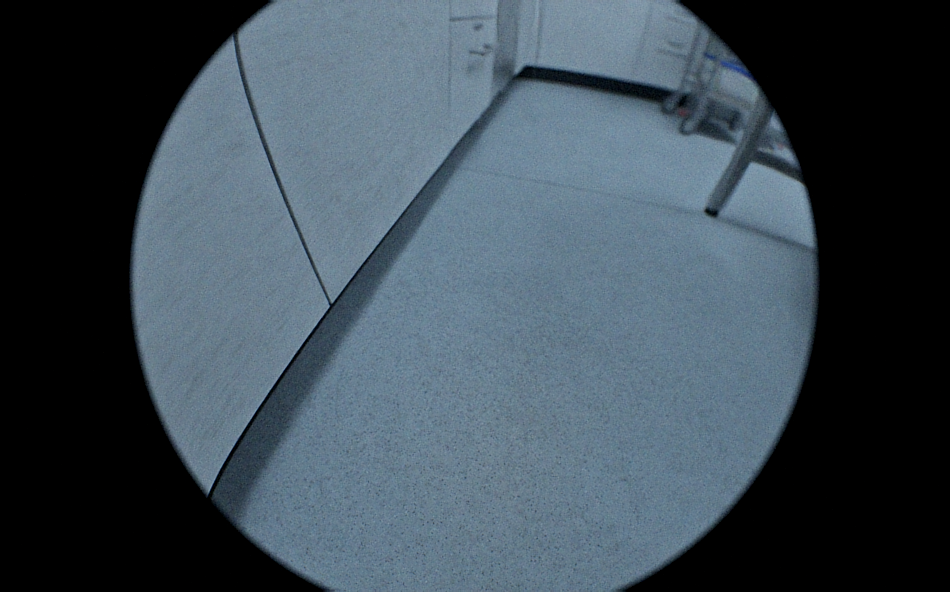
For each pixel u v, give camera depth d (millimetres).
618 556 281
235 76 183
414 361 445
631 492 331
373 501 316
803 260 688
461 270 586
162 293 170
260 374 279
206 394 218
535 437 377
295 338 324
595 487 336
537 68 1826
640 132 1263
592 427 388
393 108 419
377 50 342
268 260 265
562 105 1465
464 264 598
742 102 1180
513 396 415
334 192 338
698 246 687
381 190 444
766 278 621
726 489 322
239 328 245
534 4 1515
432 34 471
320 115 284
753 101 1150
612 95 1749
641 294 565
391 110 415
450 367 441
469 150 989
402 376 427
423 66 473
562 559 282
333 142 315
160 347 172
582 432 383
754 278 618
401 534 295
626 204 800
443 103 604
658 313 533
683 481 337
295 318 318
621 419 396
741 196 910
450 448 363
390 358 446
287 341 312
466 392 416
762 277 622
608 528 304
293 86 240
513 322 504
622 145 1121
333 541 282
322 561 265
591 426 389
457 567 275
